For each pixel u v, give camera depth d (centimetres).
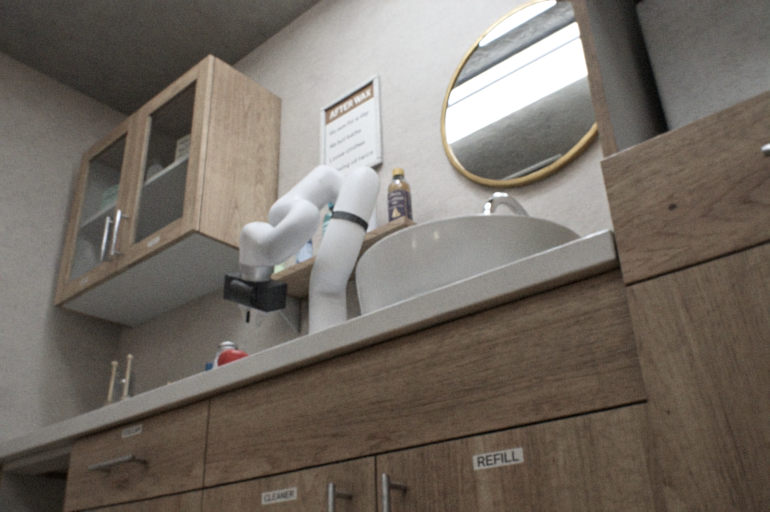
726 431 64.0
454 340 90.7
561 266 81.1
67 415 241.2
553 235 105.3
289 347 108.6
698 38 98.2
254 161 223.0
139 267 216.3
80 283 232.8
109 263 223.2
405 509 87.4
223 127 217.2
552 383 79.6
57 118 274.7
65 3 244.0
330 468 97.9
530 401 80.7
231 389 118.4
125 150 243.1
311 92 232.8
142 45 264.2
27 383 234.0
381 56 213.6
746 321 66.0
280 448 105.9
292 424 105.9
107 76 278.8
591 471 73.4
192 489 117.0
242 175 216.9
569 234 107.8
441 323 93.4
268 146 230.4
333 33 235.2
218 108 218.1
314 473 99.6
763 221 67.8
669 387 68.9
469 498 82.0
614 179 80.4
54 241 257.8
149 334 252.2
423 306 93.1
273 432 108.1
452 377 89.0
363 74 216.8
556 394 78.9
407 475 88.9
